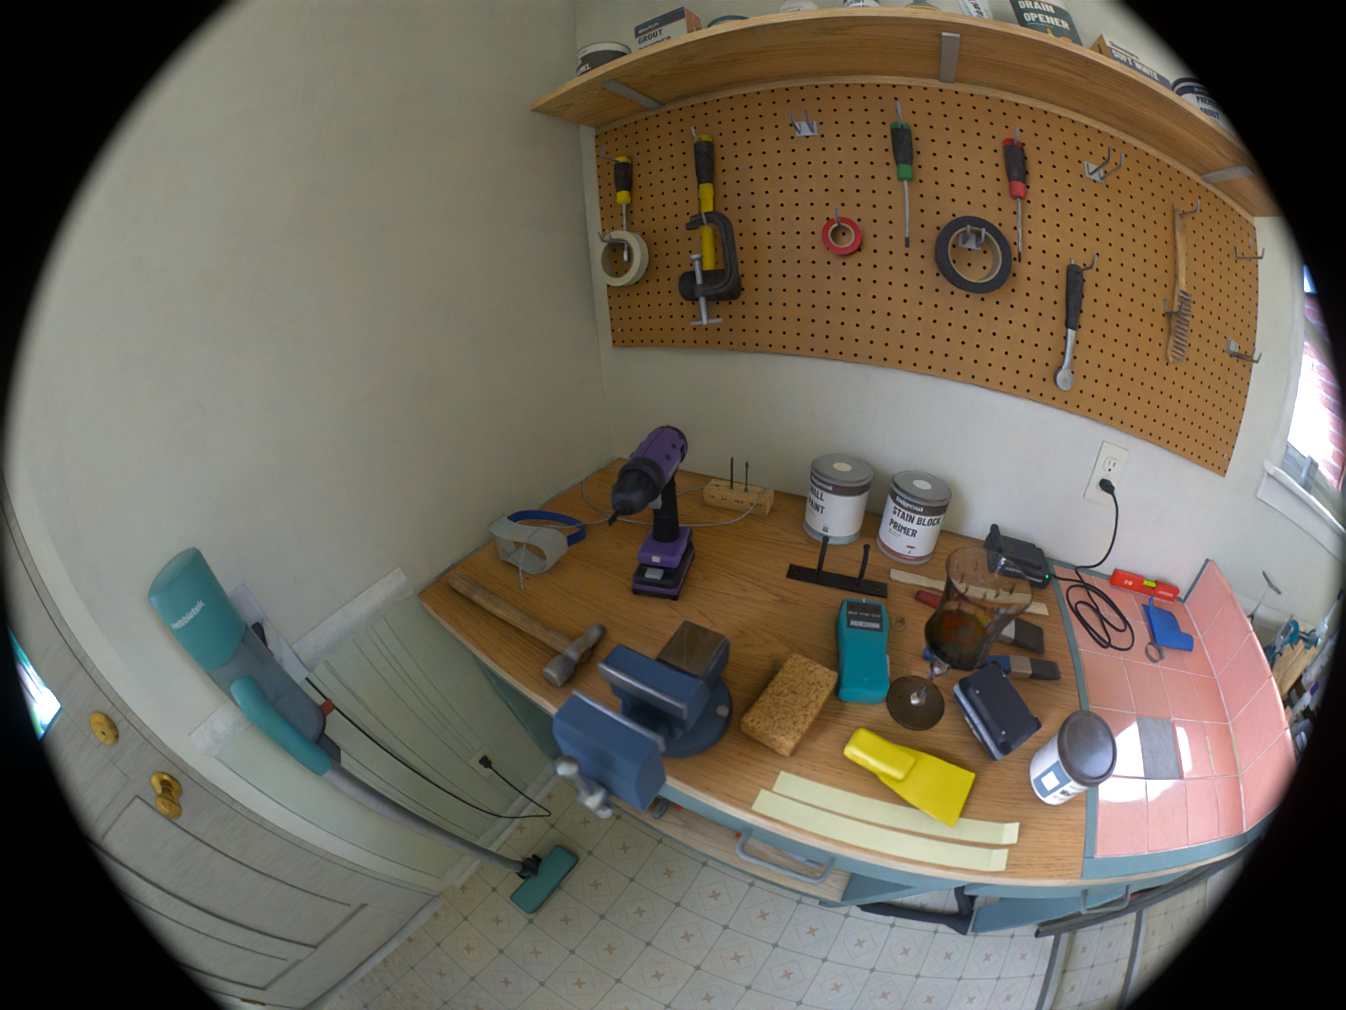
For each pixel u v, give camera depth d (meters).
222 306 0.206
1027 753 0.257
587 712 0.281
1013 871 0.153
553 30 0.370
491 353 0.623
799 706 0.358
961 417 0.532
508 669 0.449
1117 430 0.353
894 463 0.640
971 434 0.533
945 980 0.280
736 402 0.756
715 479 0.787
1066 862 0.126
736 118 0.435
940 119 0.281
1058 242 0.284
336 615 0.447
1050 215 0.269
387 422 0.488
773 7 0.264
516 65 0.376
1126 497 0.376
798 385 0.671
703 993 0.434
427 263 0.457
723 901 0.689
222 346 0.226
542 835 0.870
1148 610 0.331
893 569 0.557
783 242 0.531
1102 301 0.278
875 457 0.655
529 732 0.832
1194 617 0.251
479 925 0.566
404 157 0.335
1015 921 0.281
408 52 0.210
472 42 0.278
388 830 0.511
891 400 0.591
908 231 0.401
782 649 0.459
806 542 0.644
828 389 0.645
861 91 0.314
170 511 0.196
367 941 0.348
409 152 0.337
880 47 0.209
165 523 0.189
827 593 0.535
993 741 0.267
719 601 0.542
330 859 0.360
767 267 0.568
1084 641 0.349
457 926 0.544
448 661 0.666
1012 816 0.205
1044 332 0.369
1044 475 0.476
